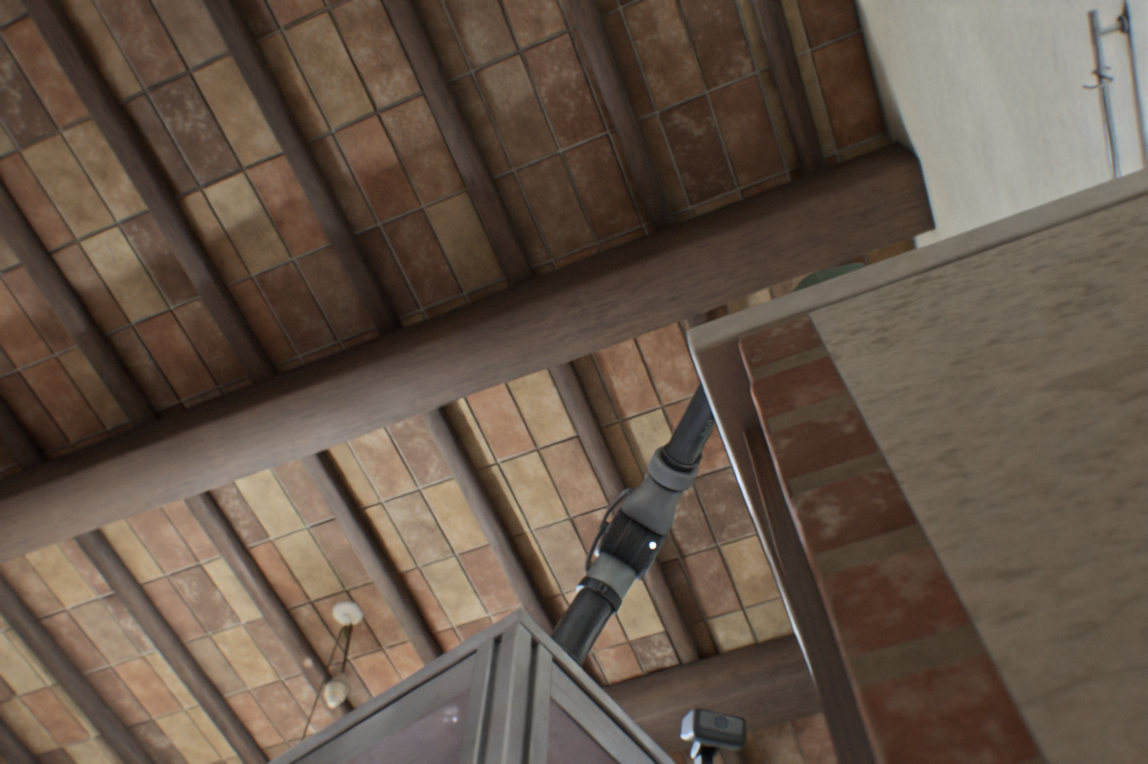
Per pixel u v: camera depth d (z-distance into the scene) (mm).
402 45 2623
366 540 3285
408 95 2676
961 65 1860
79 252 2913
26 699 3756
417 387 2763
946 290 601
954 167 2150
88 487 2952
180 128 2732
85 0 2586
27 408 3162
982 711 329
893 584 397
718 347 669
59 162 2788
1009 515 407
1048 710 320
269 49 2631
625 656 3576
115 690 3721
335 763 685
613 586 1153
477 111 2692
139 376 3096
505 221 2762
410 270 2909
